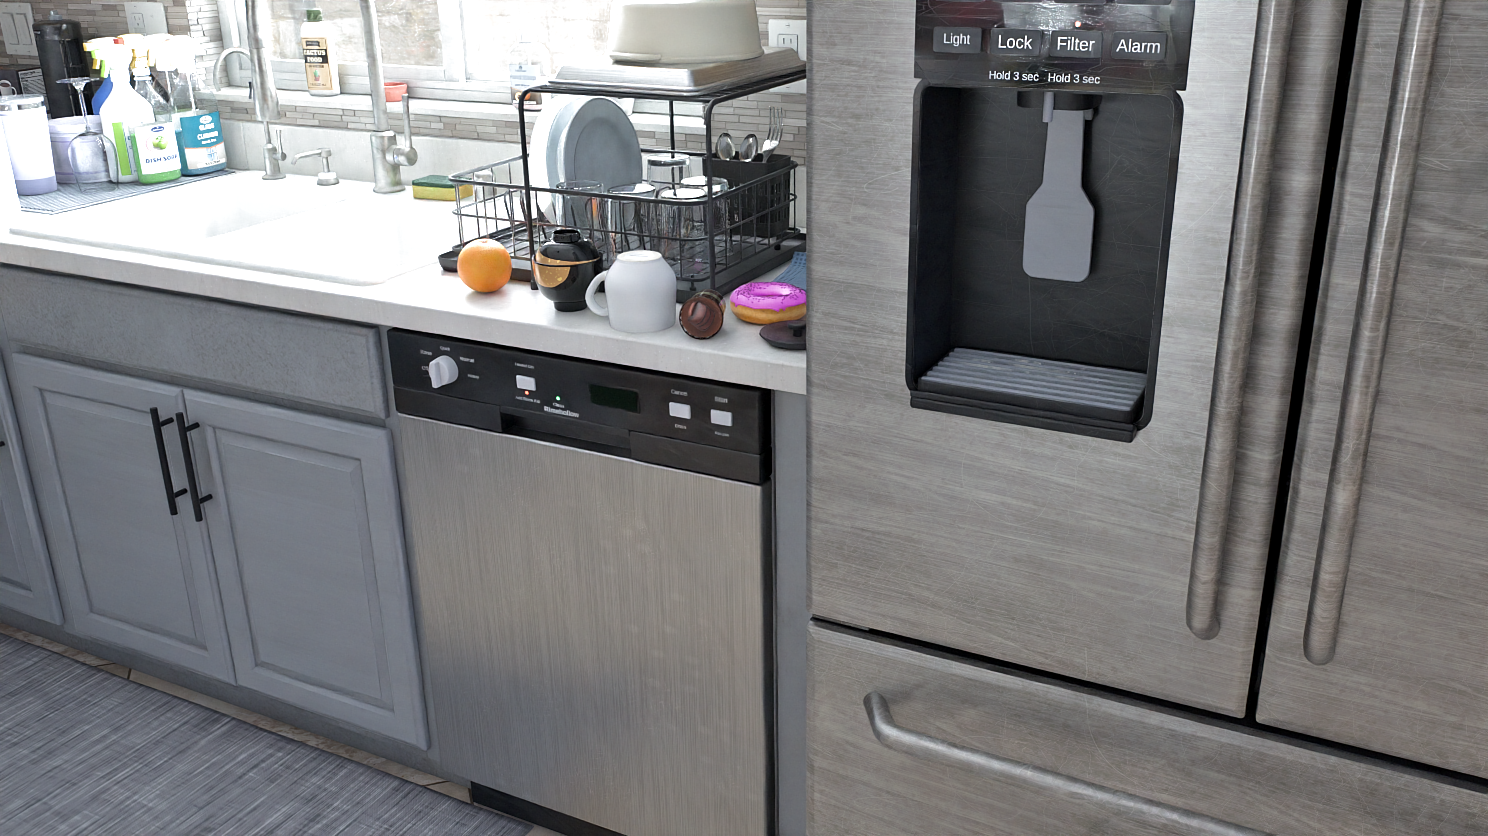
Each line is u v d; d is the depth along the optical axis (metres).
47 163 2.504
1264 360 1.088
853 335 1.260
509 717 2.002
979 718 1.340
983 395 1.203
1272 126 0.966
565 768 1.982
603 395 1.703
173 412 2.139
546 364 1.732
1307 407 1.087
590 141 1.956
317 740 2.398
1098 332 1.254
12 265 2.245
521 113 1.764
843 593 1.367
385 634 2.076
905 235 1.201
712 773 1.842
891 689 1.379
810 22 1.177
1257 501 1.130
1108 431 1.153
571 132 1.894
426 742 2.134
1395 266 0.958
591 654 1.875
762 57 1.822
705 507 1.690
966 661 1.334
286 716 2.441
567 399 1.735
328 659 2.167
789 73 1.898
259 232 2.189
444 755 2.106
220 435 2.113
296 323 1.938
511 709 1.994
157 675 2.598
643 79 1.696
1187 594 1.132
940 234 1.252
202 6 2.717
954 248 1.294
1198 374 1.118
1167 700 1.260
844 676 1.403
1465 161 0.972
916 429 1.262
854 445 1.301
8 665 2.649
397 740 2.157
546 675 1.933
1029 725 1.314
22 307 2.238
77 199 2.468
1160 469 1.161
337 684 2.178
